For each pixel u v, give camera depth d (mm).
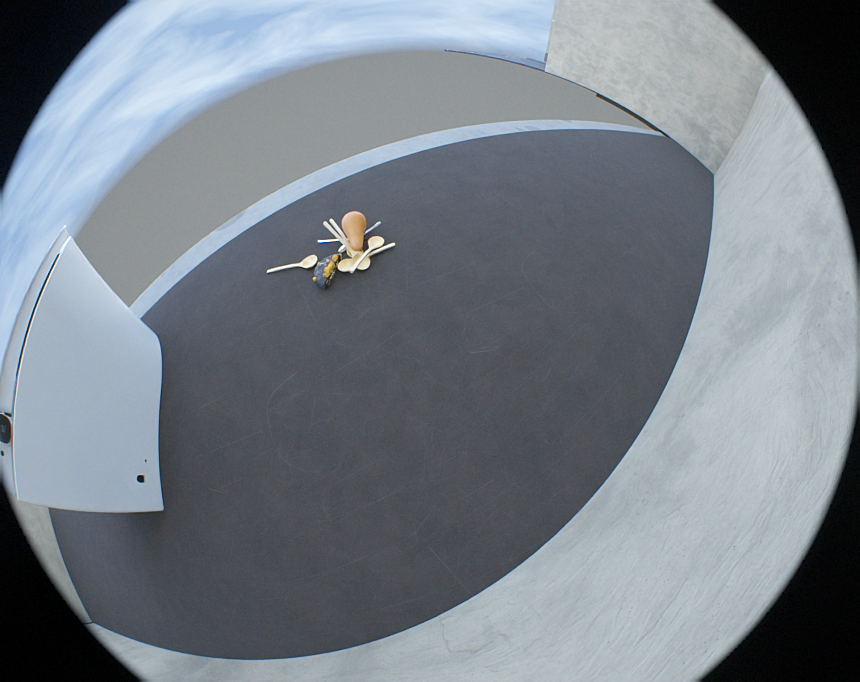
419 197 727
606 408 453
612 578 158
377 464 425
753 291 241
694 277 630
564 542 309
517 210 706
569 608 158
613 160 999
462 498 397
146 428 373
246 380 489
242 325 547
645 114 2478
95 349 246
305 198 753
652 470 284
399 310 556
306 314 556
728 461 133
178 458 396
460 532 369
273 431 445
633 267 625
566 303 563
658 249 675
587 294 575
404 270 602
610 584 151
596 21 1416
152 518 304
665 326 535
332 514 382
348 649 229
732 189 656
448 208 702
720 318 366
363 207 711
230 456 415
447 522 378
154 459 366
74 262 174
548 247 640
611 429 433
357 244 587
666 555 121
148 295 701
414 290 578
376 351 517
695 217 860
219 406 461
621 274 609
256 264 631
